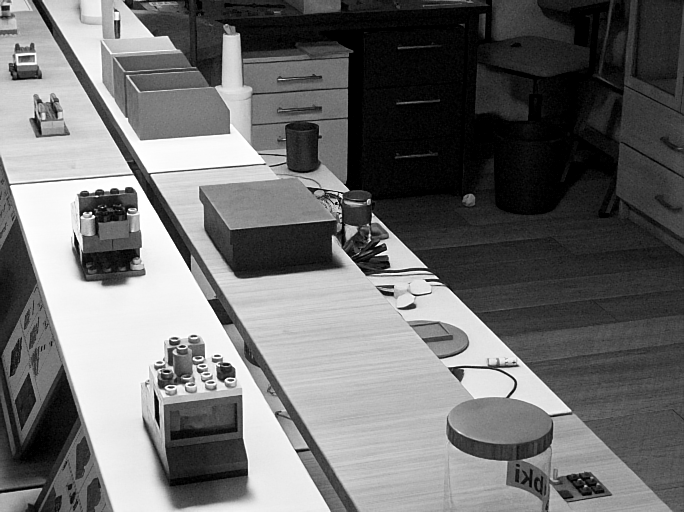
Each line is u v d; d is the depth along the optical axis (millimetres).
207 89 2070
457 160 5547
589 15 5986
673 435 3787
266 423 1258
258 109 5326
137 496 1140
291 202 1658
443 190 5640
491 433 1021
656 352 4273
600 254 5034
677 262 4968
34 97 2136
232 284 1558
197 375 1182
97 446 1216
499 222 5337
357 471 1180
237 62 3375
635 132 5165
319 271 1596
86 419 1262
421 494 1147
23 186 1867
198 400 1154
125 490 1148
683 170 4872
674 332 4411
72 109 2223
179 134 2081
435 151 5507
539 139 5551
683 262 4968
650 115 5050
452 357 2447
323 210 1633
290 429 2198
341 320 1470
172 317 1473
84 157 1989
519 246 5101
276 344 1413
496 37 6342
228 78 3383
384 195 5573
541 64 5693
